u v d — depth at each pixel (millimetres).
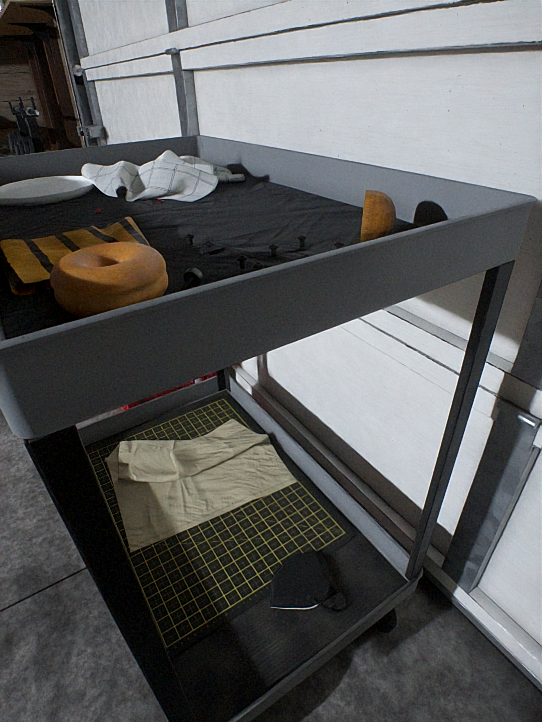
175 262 442
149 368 253
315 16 698
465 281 667
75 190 695
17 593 975
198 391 1294
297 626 757
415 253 341
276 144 957
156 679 431
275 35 795
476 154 583
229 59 945
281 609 782
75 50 1954
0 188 745
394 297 352
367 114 717
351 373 1006
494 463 696
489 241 393
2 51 3066
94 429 1151
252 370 1497
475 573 820
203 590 813
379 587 811
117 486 1028
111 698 799
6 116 3261
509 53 504
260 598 798
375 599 792
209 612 778
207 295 252
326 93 779
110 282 316
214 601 795
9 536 1103
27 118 2276
